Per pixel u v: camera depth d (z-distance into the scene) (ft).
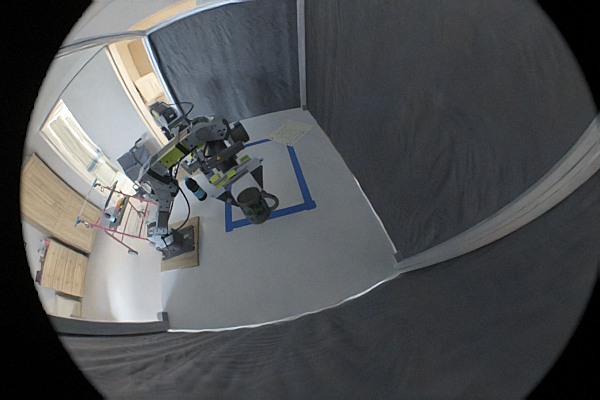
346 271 1.683
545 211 0.214
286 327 1.061
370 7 0.773
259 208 1.425
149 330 0.735
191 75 2.190
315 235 1.947
